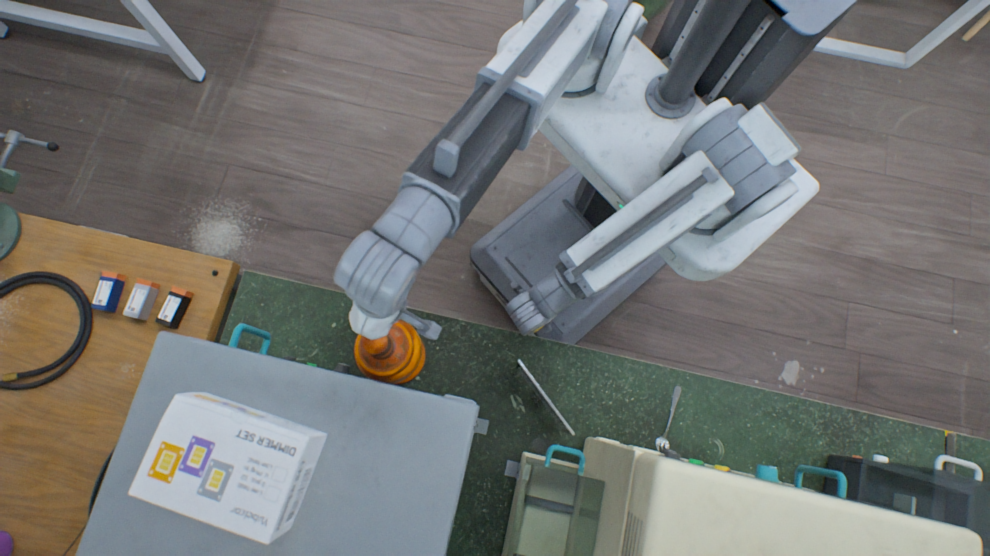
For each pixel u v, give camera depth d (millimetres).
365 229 2061
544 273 1757
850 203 2110
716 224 884
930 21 2307
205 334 1164
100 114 2159
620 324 1989
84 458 1103
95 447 1108
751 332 1988
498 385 1166
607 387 1168
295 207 2078
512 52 698
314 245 2044
